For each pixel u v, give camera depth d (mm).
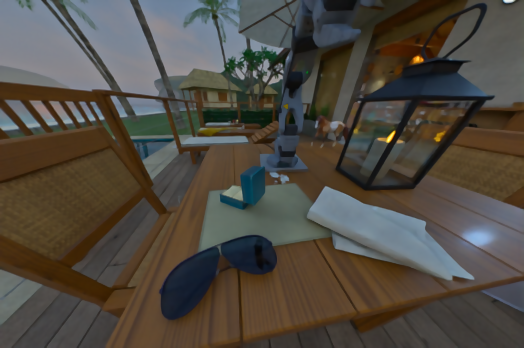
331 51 4013
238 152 615
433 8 2101
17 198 279
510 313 705
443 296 160
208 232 223
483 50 1663
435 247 202
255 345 602
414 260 156
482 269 179
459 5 1910
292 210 272
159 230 595
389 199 313
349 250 195
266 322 133
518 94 1484
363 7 2058
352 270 176
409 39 4783
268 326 131
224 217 253
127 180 532
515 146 449
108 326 648
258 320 134
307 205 286
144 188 602
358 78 3303
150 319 134
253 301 147
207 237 214
